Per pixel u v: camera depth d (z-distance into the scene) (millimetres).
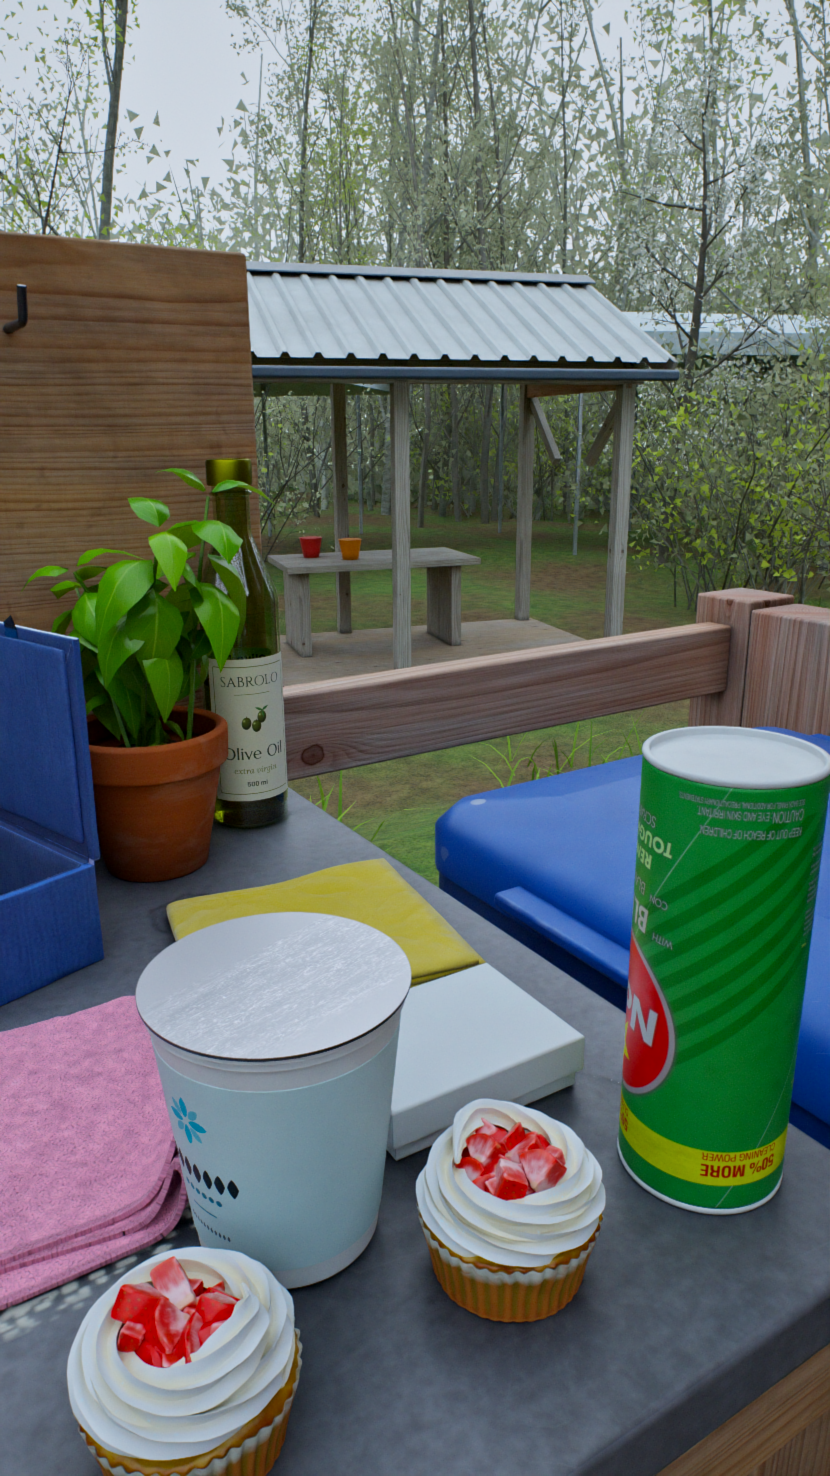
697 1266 356
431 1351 324
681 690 1267
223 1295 292
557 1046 439
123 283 682
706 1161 372
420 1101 404
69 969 552
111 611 581
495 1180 338
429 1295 345
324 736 998
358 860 698
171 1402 262
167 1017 322
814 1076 553
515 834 802
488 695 1099
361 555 7694
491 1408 305
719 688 1306
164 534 569
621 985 645
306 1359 322
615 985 689
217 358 729
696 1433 319
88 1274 355
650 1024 372
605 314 7045
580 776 925
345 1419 302
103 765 623
